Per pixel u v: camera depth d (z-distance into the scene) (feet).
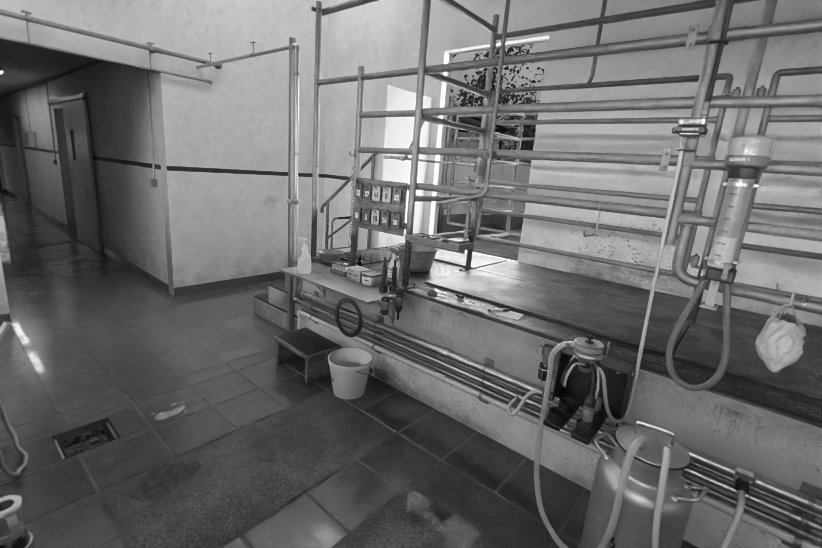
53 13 10.902
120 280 16.090
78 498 6.045
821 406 5.388
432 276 10.514
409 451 7.608
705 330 7.831
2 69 20.608
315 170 10.935
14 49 16.329
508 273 11.234
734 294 5.508
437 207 15.244
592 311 8.458
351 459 7.286
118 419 7.867
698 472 5.770
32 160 28.880
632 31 10.198
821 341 7.721
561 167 11.750
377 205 9.532
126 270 17.463
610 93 10.693
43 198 28.105
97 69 17.017
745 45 8.885
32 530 5.493
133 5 12.145
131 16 12.164
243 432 7.778
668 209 5.773
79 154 19.870
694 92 9.561
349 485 6.690
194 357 10.480
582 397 6.828
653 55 9.982
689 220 5.714
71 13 11.167
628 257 10.927
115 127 16.509
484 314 7.955
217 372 9.847
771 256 9.063
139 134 14.902
